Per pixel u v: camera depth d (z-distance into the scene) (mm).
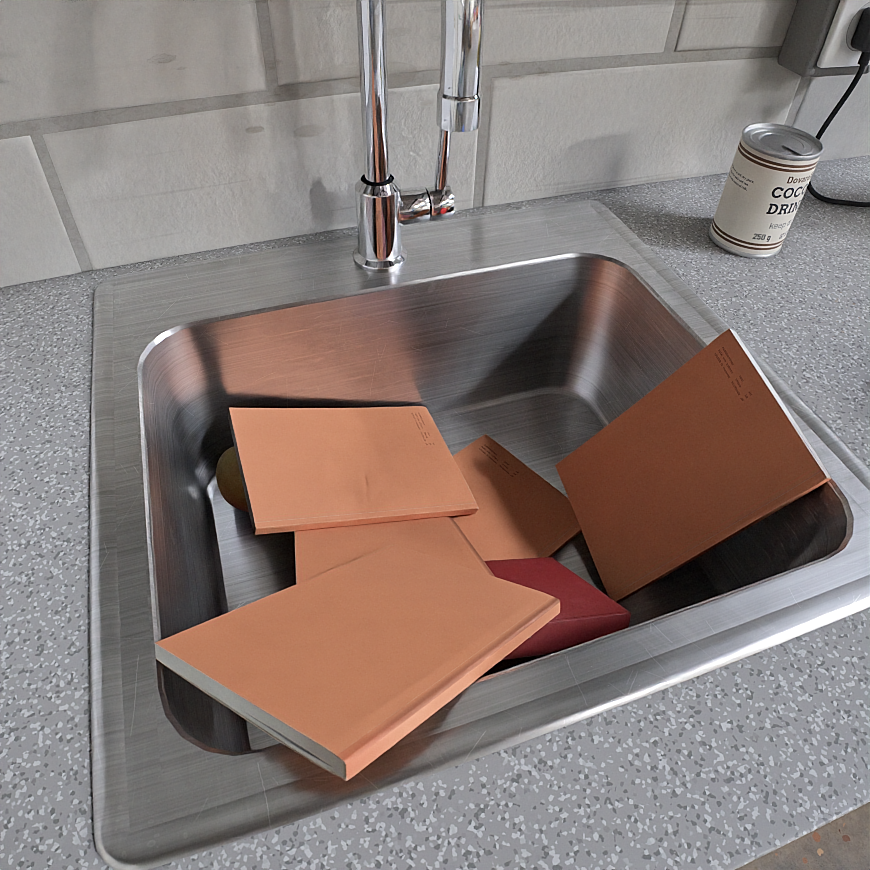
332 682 335
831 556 421
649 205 737
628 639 379
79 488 448
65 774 324
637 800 322
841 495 456
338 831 311
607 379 720
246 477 569
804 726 348
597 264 665
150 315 577
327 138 618
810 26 656
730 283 634
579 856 305
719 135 762
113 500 439
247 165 611
